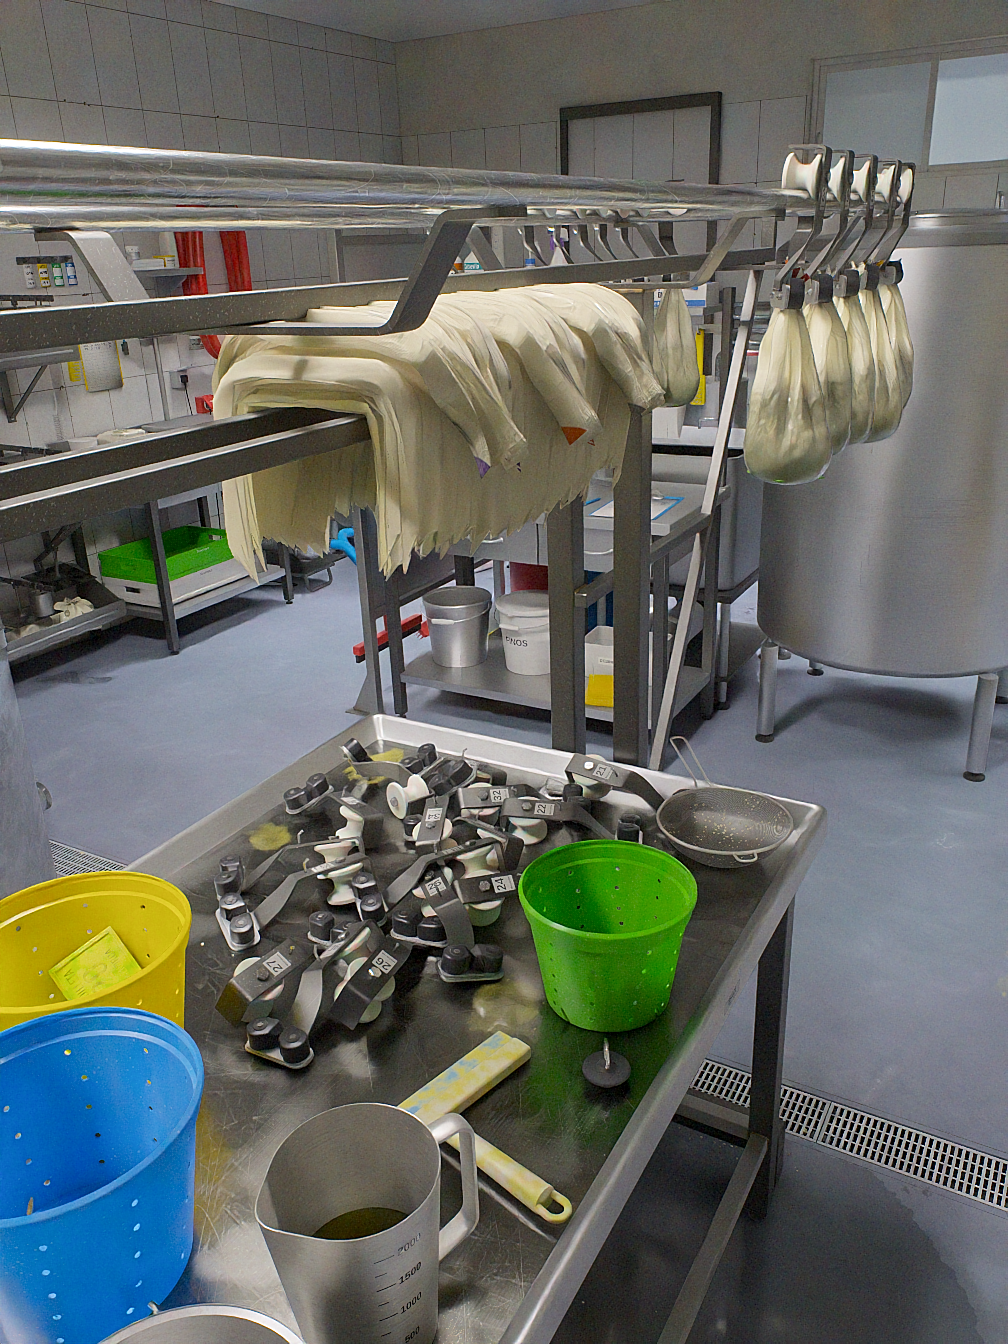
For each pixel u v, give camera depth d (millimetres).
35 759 4071
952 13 5239
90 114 4916
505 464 1169
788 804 1779
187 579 5171
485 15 6008
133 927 1355
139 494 868
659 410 3781
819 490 3478
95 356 5123
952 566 3365
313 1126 966
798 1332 1843
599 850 1444
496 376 1196
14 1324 941
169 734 4236
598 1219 1041
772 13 5615
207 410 5747
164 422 5390
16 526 775
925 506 3309
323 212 1509
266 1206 900
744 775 3728
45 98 4712
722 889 1613
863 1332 1839
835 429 1809
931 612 3427
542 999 1393
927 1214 2051
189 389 5676
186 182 587
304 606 5692
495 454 1108
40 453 4581
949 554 3351
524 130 6472
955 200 5500
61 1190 1126
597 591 1901
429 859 1563
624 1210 2084
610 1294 1921
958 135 5495
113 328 923
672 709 2351
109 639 5319
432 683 4131
